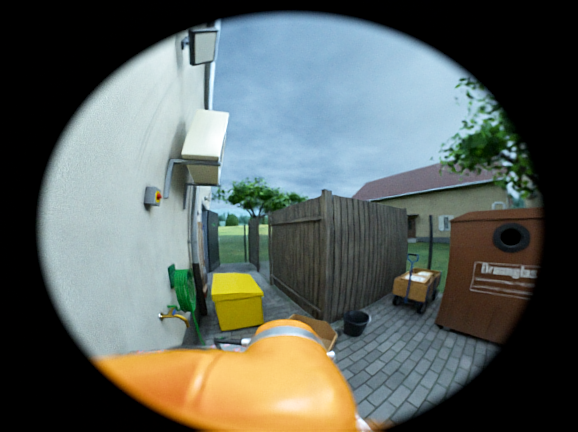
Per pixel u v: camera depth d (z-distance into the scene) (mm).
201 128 830
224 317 1310
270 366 56
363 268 1691
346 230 1538
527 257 430
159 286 671
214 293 1300
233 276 1942
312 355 69
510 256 547
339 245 1485
